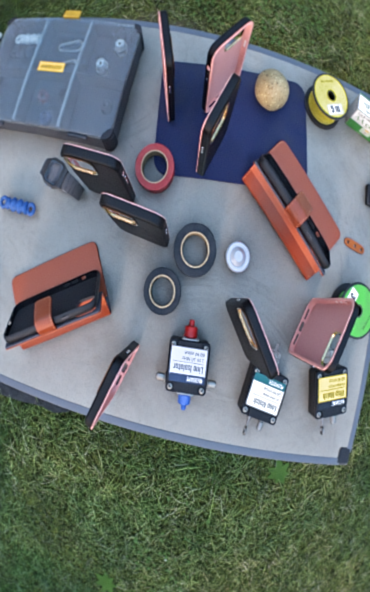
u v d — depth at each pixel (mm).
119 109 466
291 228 472
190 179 500
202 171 467
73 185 459
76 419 1207
